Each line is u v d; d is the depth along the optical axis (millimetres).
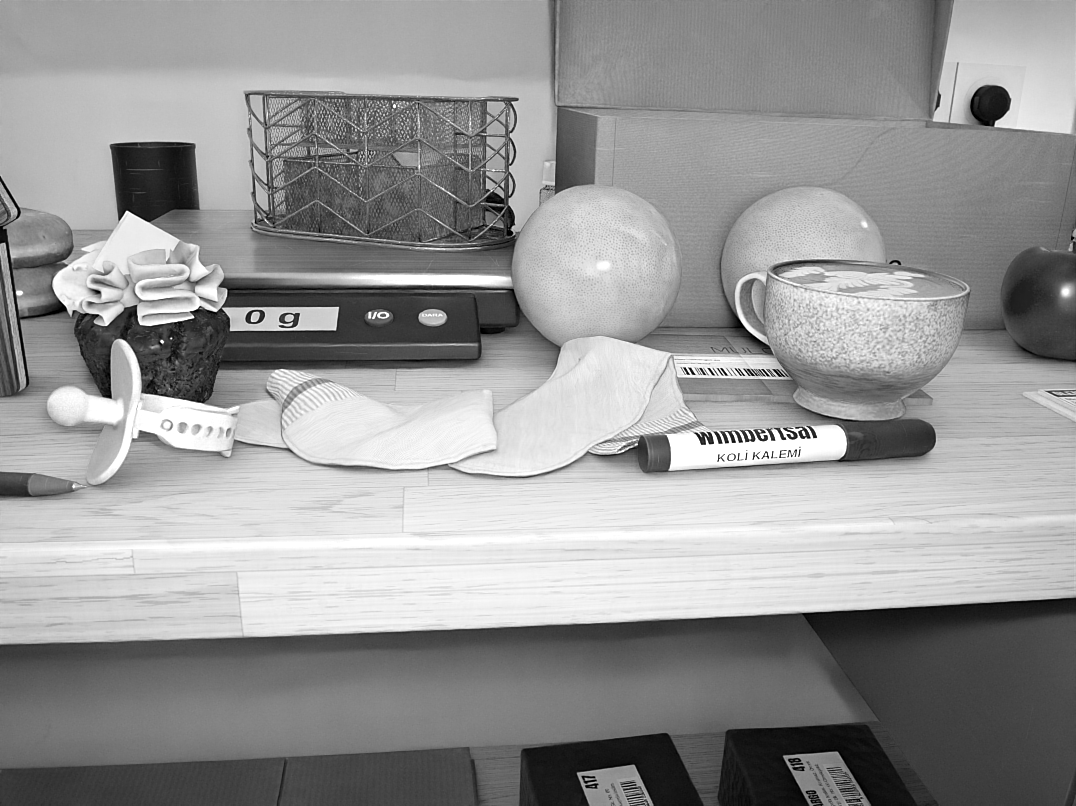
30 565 323
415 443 405
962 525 367
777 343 466
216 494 370
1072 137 629
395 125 676
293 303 560
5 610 328
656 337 608
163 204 900
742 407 491
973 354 608
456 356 539
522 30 988
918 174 628
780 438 408
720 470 409
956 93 1019
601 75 822
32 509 352
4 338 461
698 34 825
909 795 1035
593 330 524
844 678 1332
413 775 1166
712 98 835
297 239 689
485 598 350
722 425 464
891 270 499
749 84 836
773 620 1282
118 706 1199
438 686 1249
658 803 1017
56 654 1163
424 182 646
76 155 973
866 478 405
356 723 1253
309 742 1254
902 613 673
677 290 540
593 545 348
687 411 464
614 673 1278
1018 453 439
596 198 520
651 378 462
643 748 1103
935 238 644
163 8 937
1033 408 504
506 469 396
